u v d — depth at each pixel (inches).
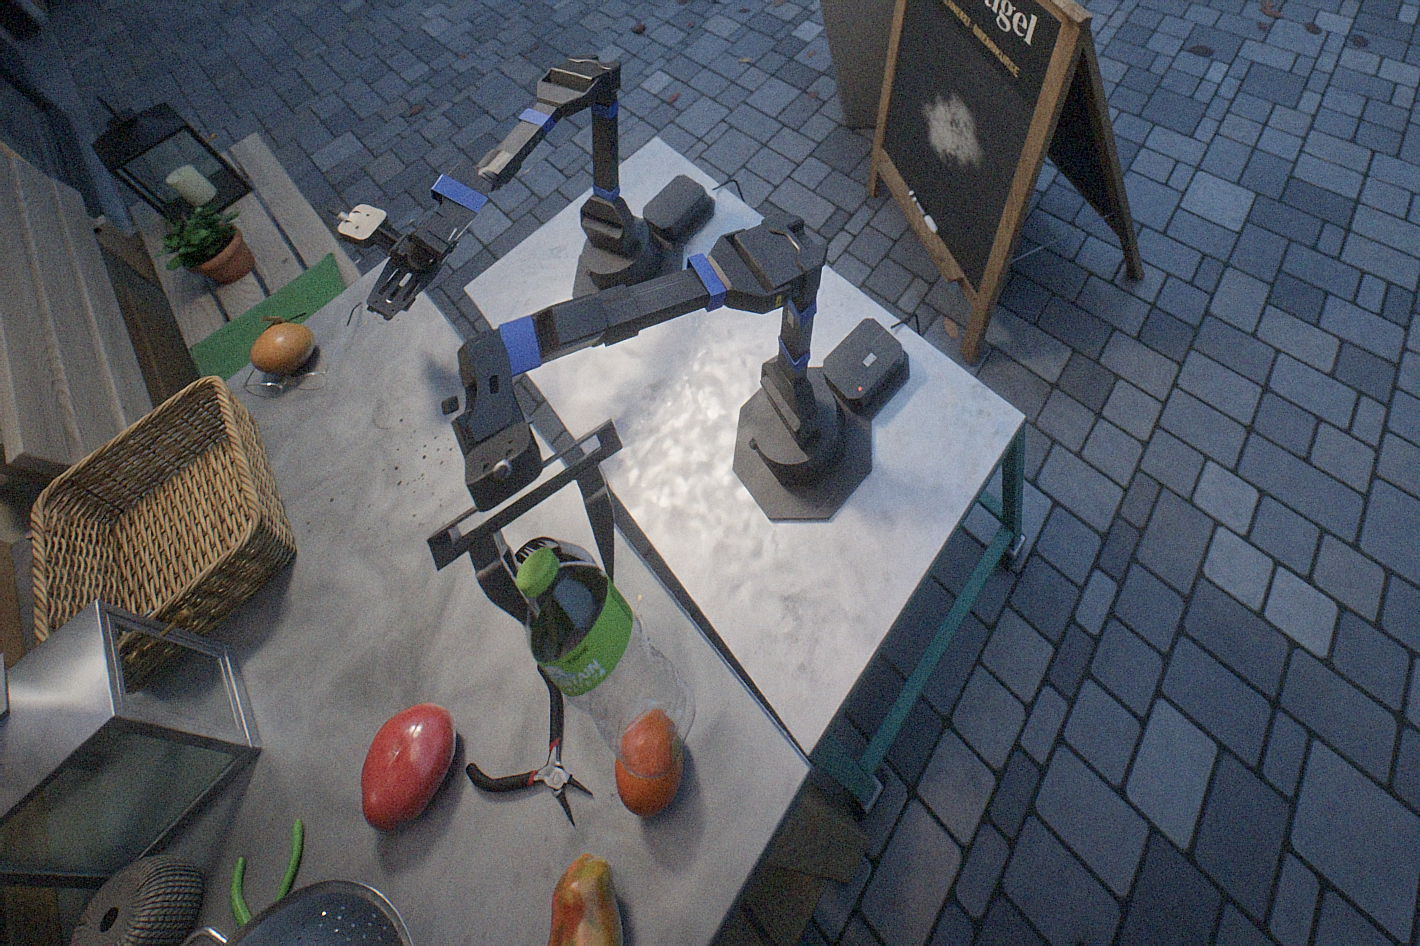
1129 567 54.98
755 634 35.27
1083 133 61.28
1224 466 59.13
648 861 26.12
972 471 39.33
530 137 41.44
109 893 25.62
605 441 24.05
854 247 80.54
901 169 76.95
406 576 34.45
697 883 25.53
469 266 86.64
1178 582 53.78
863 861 45.51
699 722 28.82
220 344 60.29
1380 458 57.85
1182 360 66.04
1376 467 57.50
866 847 45.60
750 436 42.18
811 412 37.05
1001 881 44.12
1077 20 46.91
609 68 45.19
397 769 27.44
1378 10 96.89
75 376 49.95
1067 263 75.13
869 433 41.32
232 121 116.59
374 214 38.99
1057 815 45.79
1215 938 41.33
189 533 37.33
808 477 39.03
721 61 109.55
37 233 61.56
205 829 28.58
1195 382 64.35
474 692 30.64
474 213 38.27
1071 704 49.66
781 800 26.80
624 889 25.68
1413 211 73.81
